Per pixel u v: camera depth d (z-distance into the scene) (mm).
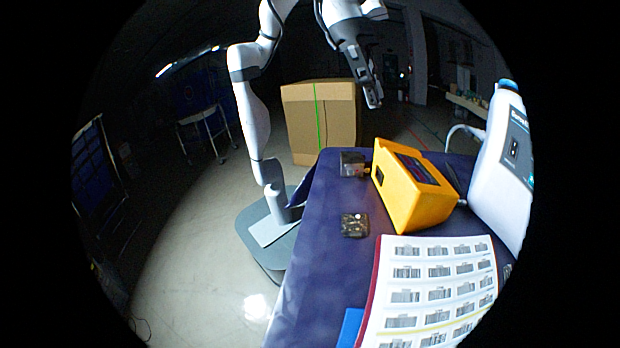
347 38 180
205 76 2120
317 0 148
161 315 440
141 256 824
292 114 1467
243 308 637
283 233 722
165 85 10424
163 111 9872
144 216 1287
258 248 673
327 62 7630
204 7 2340
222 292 713
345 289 145
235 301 671
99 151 529
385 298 116
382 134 2224
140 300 453
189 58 7263
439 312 74
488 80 2044
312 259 184
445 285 97
